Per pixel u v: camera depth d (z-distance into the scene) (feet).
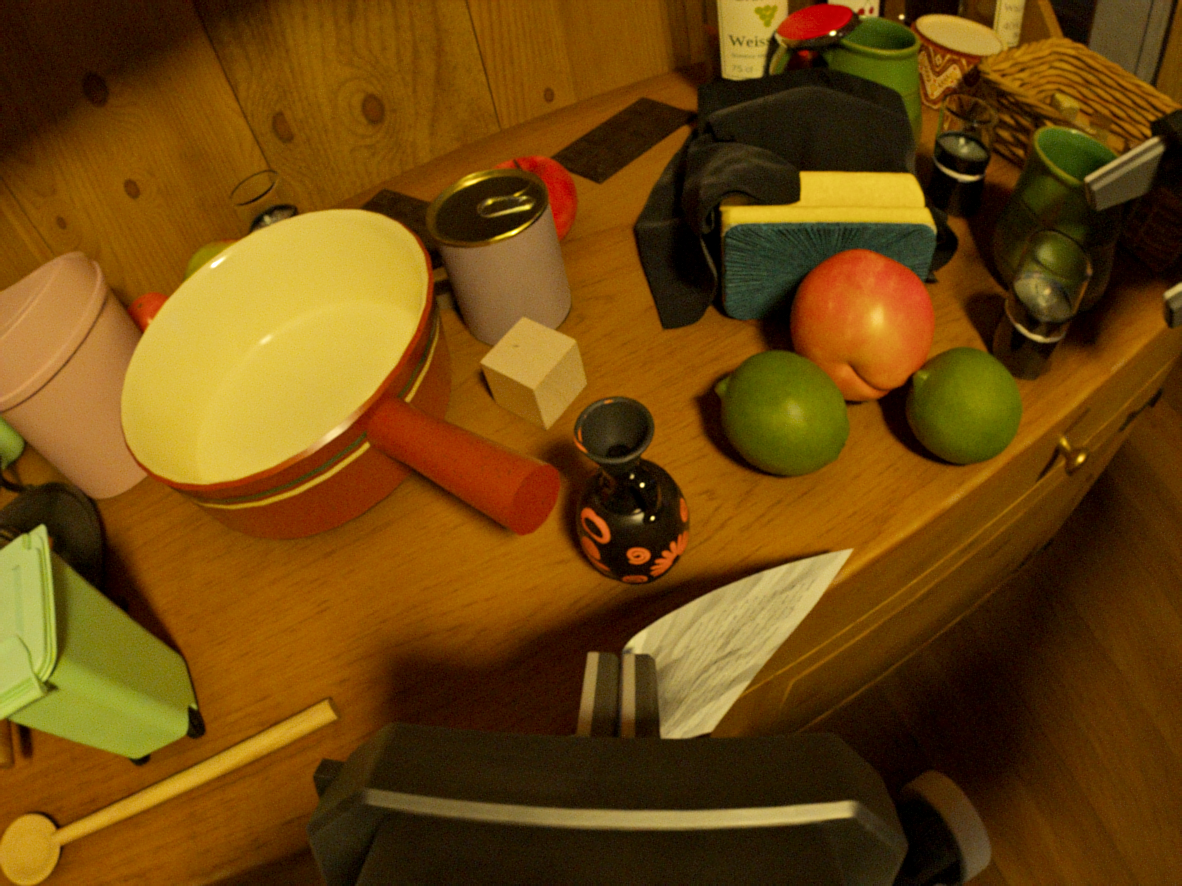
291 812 1.030
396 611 1.229
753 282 1.382
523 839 0.356
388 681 1.155
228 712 1.149
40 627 0.768
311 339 1.628
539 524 1.064
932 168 1.561
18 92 1.223
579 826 0.367
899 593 1.727
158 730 1.015
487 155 2.001
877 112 1.462
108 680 0.886
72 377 1.235
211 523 1.401
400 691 1.142
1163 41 3.431
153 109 1.488
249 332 1.612
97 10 1.208
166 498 1.461
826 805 0.361
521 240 1.317
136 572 1.357
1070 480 2.229
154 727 1.001
